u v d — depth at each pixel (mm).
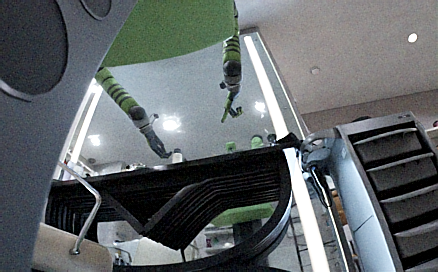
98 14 157
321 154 995
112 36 183
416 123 790
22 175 79
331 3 2029
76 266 588
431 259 510
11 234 66
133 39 623
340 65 2664
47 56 101
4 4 68
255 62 1776
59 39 110
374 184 713
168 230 993
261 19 2162
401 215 618
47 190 93
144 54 667
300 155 983
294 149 927
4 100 73
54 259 520
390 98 3165
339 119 3137
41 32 95
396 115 835
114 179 1010
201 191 1044
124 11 212
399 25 2201
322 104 3196
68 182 1041
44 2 94
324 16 2147
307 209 1006
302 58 2564
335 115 3195
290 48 2451
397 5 2002
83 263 616
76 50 129
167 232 989
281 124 1345
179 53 678
